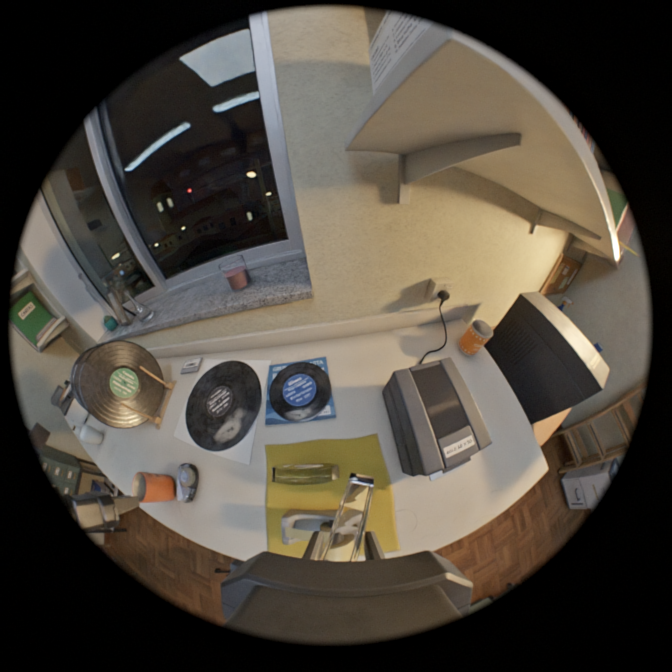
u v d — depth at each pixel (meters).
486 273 0.385
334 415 0.332
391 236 0.308
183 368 0.449
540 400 0.220
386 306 0.462
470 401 0.200
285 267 0.493
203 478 0.212
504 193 0.191
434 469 0.143
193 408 0.346
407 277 0.391
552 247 0.265
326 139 0.162
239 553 0.096
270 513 0.177
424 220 0.278
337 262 0.348
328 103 0.111
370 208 0.262
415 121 0.065
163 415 0.318
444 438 0.171
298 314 0.451
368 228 0.294
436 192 0.229
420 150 0.137
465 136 0.062
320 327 0.460
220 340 0.458
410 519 0.149
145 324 0.387
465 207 0.243
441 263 0.361
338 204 0.254
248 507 0.182
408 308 0.477
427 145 0.113
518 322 0.327
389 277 0.388
